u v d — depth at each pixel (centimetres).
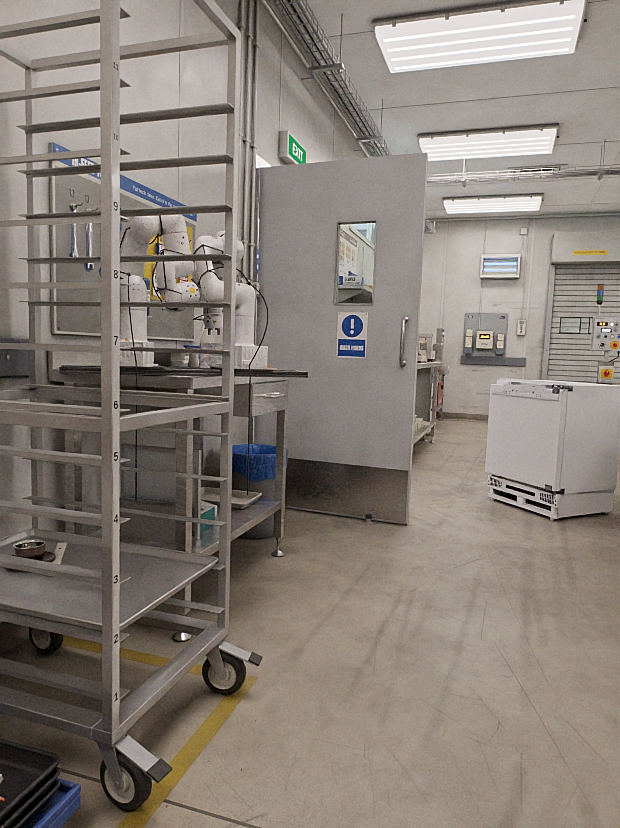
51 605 137.2
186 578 156.0
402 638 205.5
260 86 348.9
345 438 349.6
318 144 455.9
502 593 247.8
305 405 357.3
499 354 880.8
